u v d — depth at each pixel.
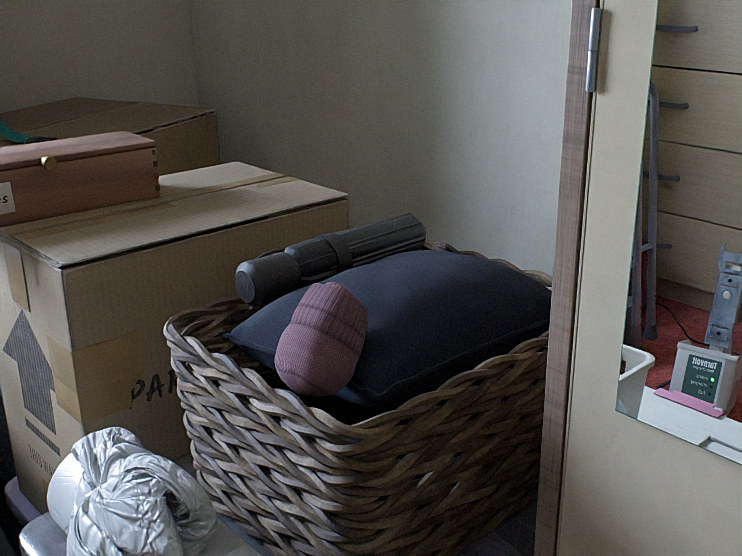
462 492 0.722
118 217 0.976
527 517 1.114
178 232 0.925
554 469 0.621
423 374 0.695
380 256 0.893
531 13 1.198
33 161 0.947
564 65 1.179
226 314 0.831
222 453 0.764
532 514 1.106
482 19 1.265
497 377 0.707
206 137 1.544
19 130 1.392
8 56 1.626
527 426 0.762
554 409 0.606
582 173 0.539
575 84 0.526
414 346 0.697
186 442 0.996
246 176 1.153
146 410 0.946
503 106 1.276
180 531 0.638
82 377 0.881
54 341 0.893
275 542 0.748
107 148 0.999
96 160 0.995
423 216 1.467
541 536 0.649
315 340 0.646
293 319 0.670
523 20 1.211
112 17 1.740
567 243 0.561
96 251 0.868
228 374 0.708
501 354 0.778
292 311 0.754
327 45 1.542
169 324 0.784
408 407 0.637
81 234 0.920
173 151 1.468
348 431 0.609
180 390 0.794
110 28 1.744
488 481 0.756
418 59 1.382
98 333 0.882
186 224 0.951
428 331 0.714
